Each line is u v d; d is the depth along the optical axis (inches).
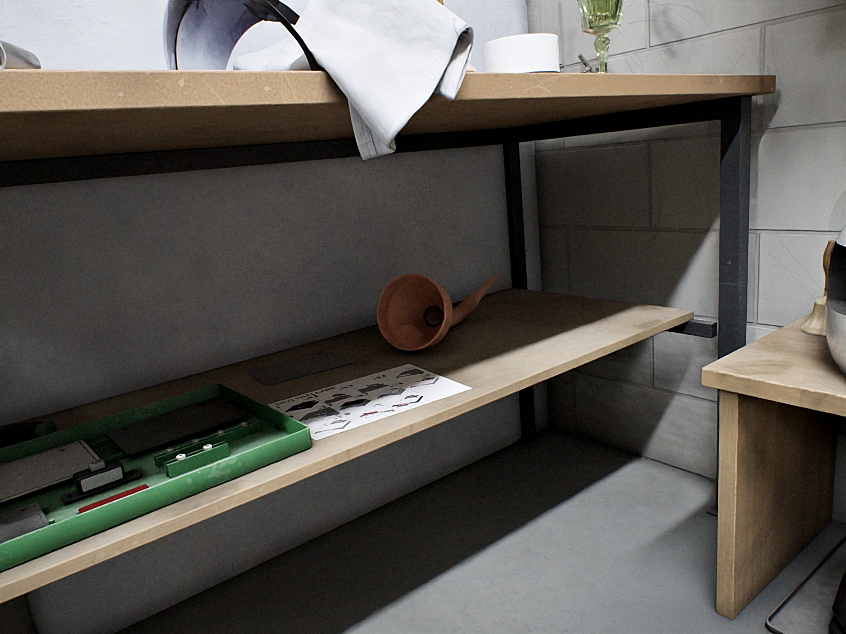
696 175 55.18
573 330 50.58
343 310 56.35
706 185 54.68
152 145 38.11
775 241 51.26
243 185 49.35
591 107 43.21
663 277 59.84
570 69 62.80
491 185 65.37
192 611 49.17
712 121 53.09
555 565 50.44
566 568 49.95
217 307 49.30
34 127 22.56
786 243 50.64
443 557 52.86
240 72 22.56
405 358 47.58
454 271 63.76
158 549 48.85
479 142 62.85
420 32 26.39
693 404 60.30
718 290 55.91
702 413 59.76
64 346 43.11
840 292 38.25
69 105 19.46
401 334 50.58
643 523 54.83
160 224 45.94
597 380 68.76
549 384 74.50
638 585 47.22
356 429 35.50
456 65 26.75
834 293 38.43
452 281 63.76
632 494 59.51
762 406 41.45
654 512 56.29
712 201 54.58
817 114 46.96
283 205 51.60
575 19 61.12
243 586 51.61
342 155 53.67
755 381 37.22
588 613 44.89
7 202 40.09
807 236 49.32
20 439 37.42
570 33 61.90
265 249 51.13
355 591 49.67
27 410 42.23
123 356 45.52
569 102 36.42
